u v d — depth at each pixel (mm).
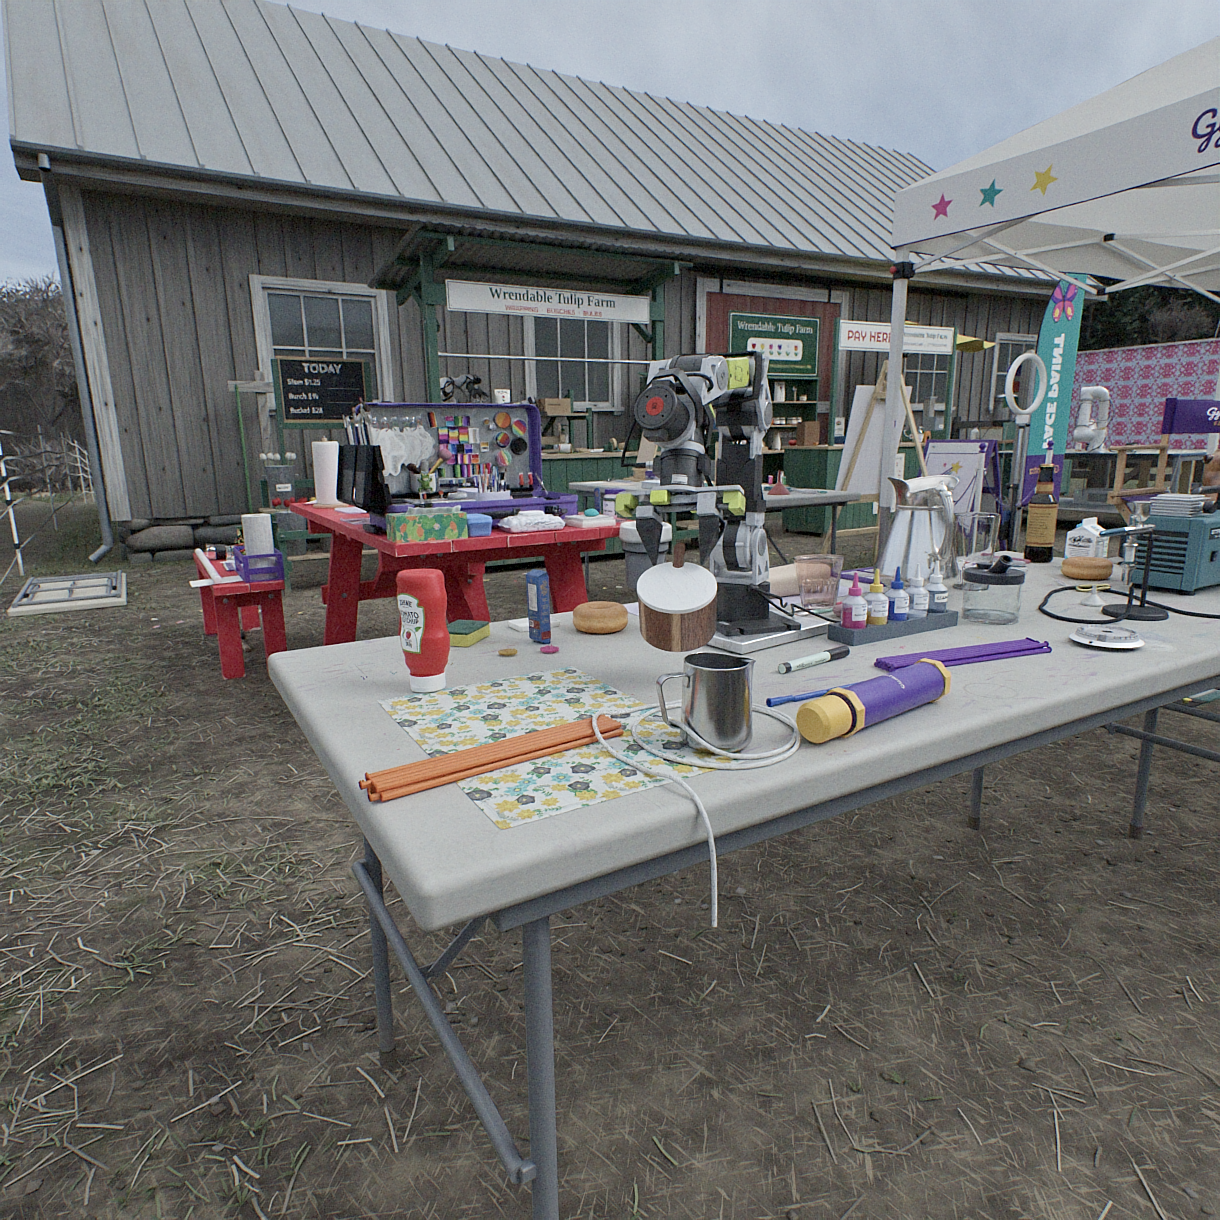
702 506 998
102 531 6786
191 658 3939
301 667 1137
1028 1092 1312
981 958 1636
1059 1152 1205
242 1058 1405
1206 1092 1315
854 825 2182
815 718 814
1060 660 1118
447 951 1040
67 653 4068
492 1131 793
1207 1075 1348
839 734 829
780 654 1166
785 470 8276
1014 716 931
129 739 2893
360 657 1183
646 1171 1179
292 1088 1339
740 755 791
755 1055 1390
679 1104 1292
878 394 5556
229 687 3472
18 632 4528
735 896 1858
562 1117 1272
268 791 2447
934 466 6258
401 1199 1144
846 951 1660
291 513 5399
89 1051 1432
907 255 3532
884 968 1608
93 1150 1237
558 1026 1462
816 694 974
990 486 6096
